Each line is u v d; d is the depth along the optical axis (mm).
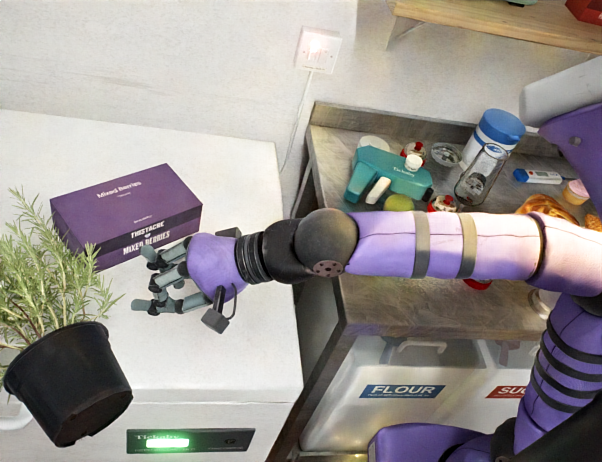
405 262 559
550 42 930
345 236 557
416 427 1004
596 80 316
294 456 1493
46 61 1119
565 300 658
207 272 596
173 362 814
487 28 898
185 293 905
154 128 1182
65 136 1098
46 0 1028
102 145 1105
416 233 555
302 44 1113
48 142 1075
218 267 596
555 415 708
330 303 1342
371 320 922
